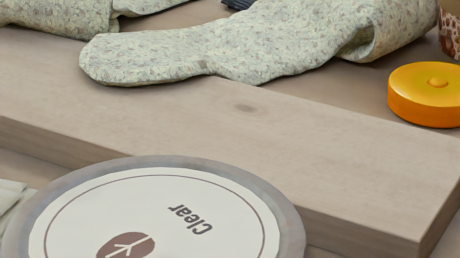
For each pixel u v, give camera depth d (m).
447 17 0.572
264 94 0.506
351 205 0.424
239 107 0.494
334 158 0.455
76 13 0.553
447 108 0.507
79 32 0.558
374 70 0.570
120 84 0.507
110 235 0.340
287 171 0.446
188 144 0.465
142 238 0.339
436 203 0.426
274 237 0.340
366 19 0.550
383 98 0.542
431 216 0.418
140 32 0.564
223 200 0.358
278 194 0.360
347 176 0.443
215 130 0.476
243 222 0.347
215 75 0.529
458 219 0.449
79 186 0.365
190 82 0.516
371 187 0.436
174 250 0.333
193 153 0.458
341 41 0.562
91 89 0.509
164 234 0.341
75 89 0.509
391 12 0.554
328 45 0.568
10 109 0.491
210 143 0.466
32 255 0.331
